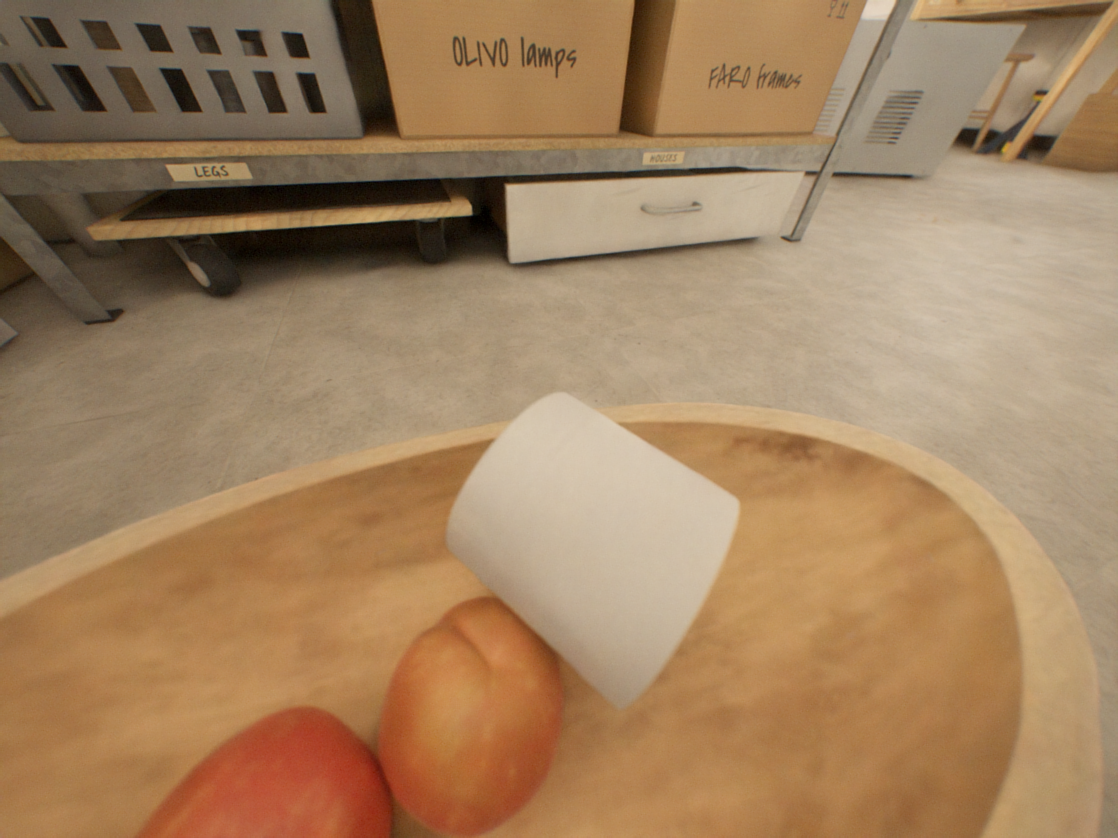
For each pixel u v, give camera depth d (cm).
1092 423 42.5
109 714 17.3
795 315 60.2
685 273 71.9
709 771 18.4
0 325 46.6
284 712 15.0
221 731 18.6
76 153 41.7
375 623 23.1
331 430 38.2
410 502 24.6
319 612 22.7
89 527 29.5
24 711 15.9
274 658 20.9
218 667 19.8
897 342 54.7
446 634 16.2
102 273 64.3
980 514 20.8
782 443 25.3
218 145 45.3
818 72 68.1
